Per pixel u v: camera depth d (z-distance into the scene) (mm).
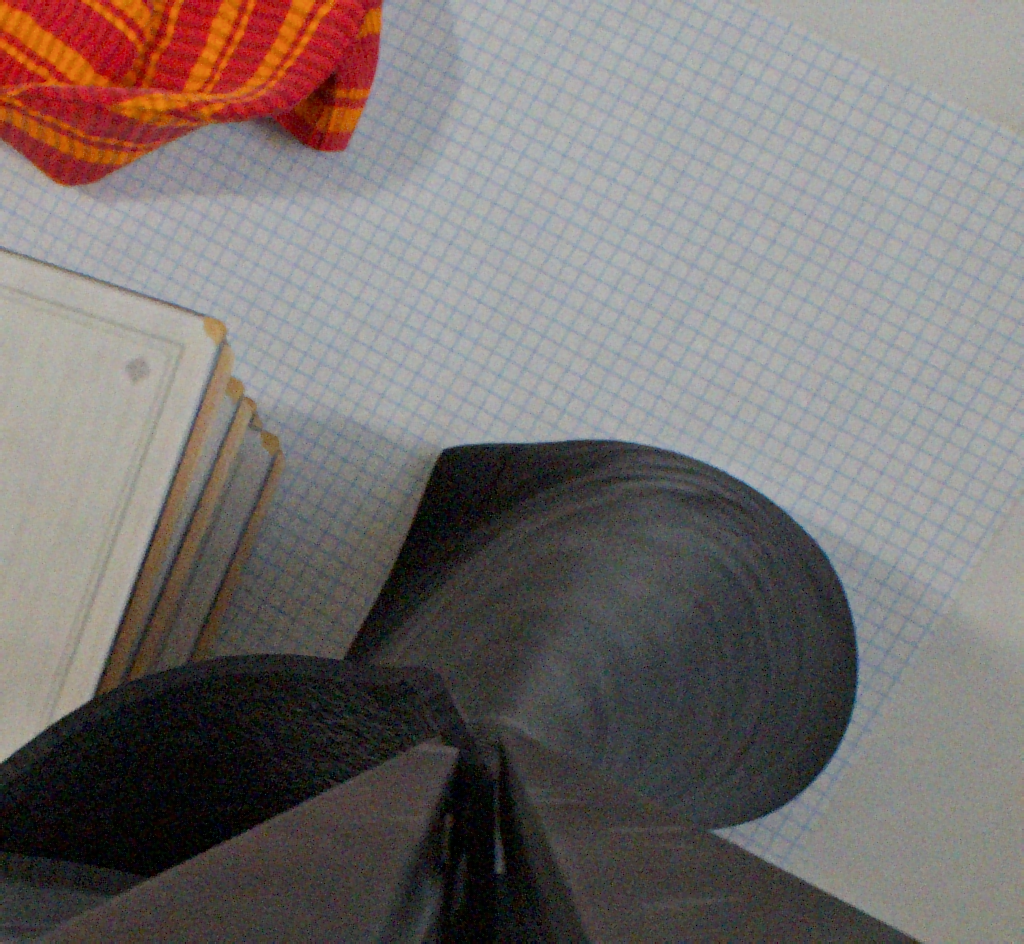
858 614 433
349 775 164
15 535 368
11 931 167
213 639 441
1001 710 428
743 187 440
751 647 301
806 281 437
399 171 456
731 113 441
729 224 441
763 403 438
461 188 453
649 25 445
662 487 366
